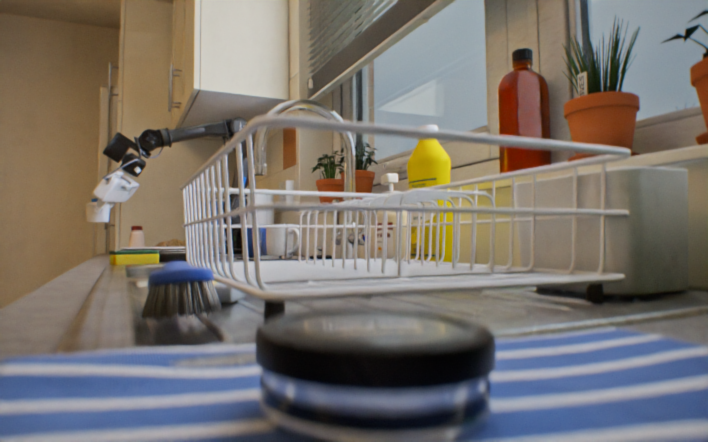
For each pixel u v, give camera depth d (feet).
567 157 2.592
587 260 1.486
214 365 0.657
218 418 0.475
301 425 0.417
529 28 2.832
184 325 1.097
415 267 1.789
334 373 0.400
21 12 10.162
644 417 0.462
